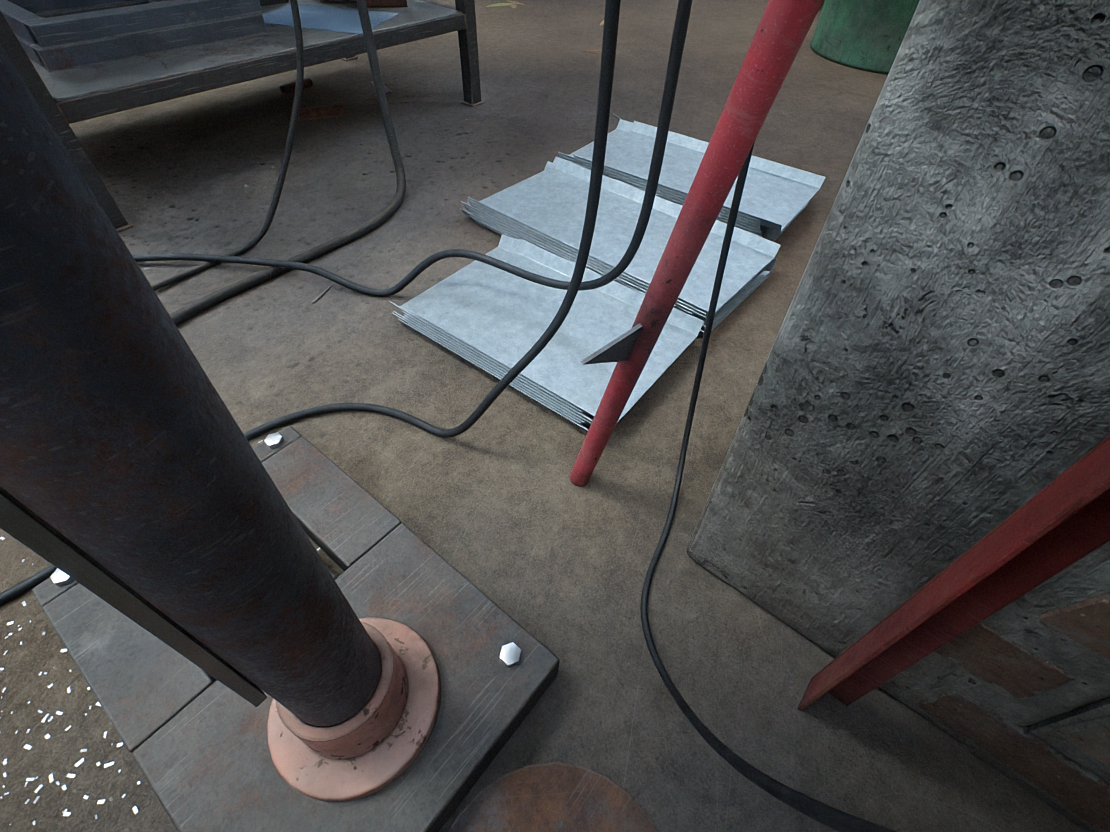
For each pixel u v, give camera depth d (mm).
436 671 508
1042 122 252
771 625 613
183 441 199
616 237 1092
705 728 433
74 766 500
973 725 505
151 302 181
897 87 279
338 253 1094
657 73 1970
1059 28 233
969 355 329
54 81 1019
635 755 523
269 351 890
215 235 1122
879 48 2025
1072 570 363
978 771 524
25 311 143
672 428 809
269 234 1133
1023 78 248
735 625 612
